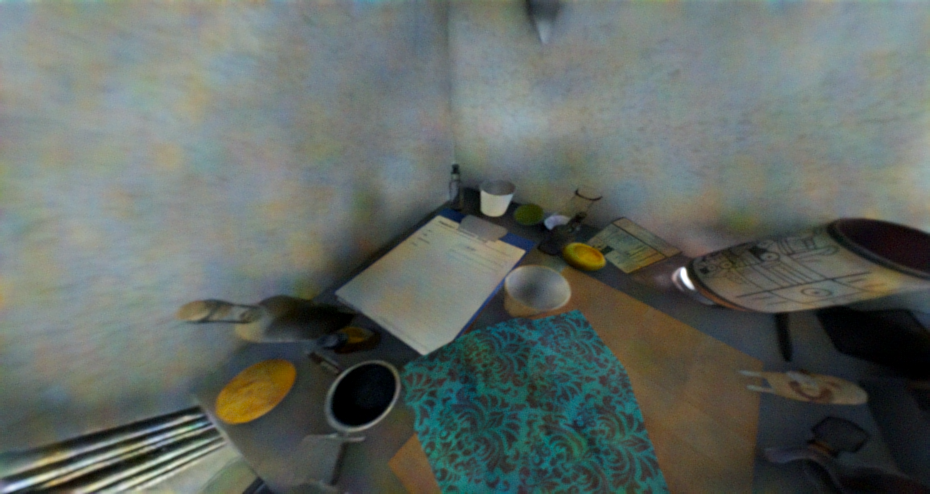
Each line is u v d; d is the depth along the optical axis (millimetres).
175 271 202
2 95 106
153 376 243
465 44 283
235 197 205
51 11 103
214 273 230
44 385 178
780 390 224
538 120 320
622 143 292
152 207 167
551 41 240
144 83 133
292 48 176
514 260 363
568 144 328
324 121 227
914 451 206
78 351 182
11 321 146
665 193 320
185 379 277
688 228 349
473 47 281
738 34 181
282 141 208
